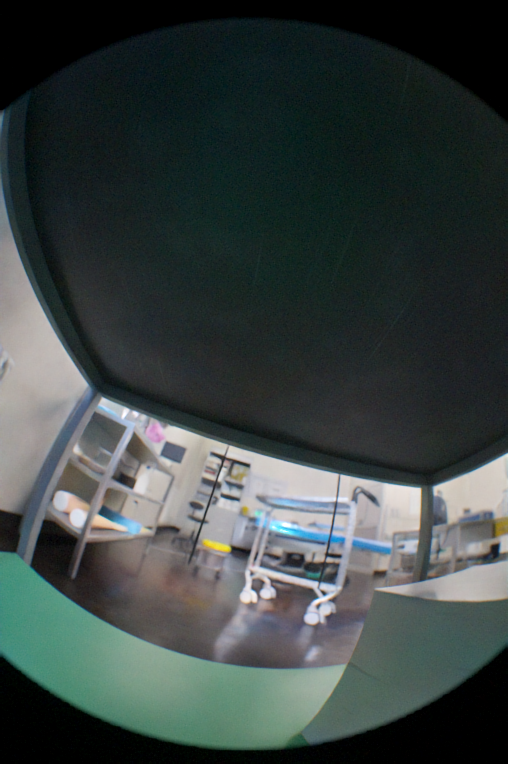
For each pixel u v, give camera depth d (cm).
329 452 54.5
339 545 230.1
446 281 15.9
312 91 6.0
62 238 22.1
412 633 7.3
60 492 84.5
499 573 6.9
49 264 26.6
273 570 199.7
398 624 9.7
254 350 32.9
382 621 11.9
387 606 13.1
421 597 10.2
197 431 56.2
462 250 12.5
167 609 69.7
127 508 201.6
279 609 105.9
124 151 12.3
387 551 212.7
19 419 66.2
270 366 34.7
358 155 10.3
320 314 25.0
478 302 15.4
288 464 567.0
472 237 10.9
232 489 479.5
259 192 15.7
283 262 21.1
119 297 30.5
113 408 149.8
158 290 28.0
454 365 23.1
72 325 40.1
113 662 10.6
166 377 45.9
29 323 62.6
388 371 28.4
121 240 22.2
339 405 37.8
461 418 30.3
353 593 156.0
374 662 7.3
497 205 6.5
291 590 163.7
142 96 6.5
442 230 12.3
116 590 66.7
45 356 77.3
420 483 52.7
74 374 101.4
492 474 310.8
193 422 56.5
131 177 15.1
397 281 18.5
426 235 13.5
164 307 30.3
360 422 40.2
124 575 90.3
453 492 373.3
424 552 39.6
